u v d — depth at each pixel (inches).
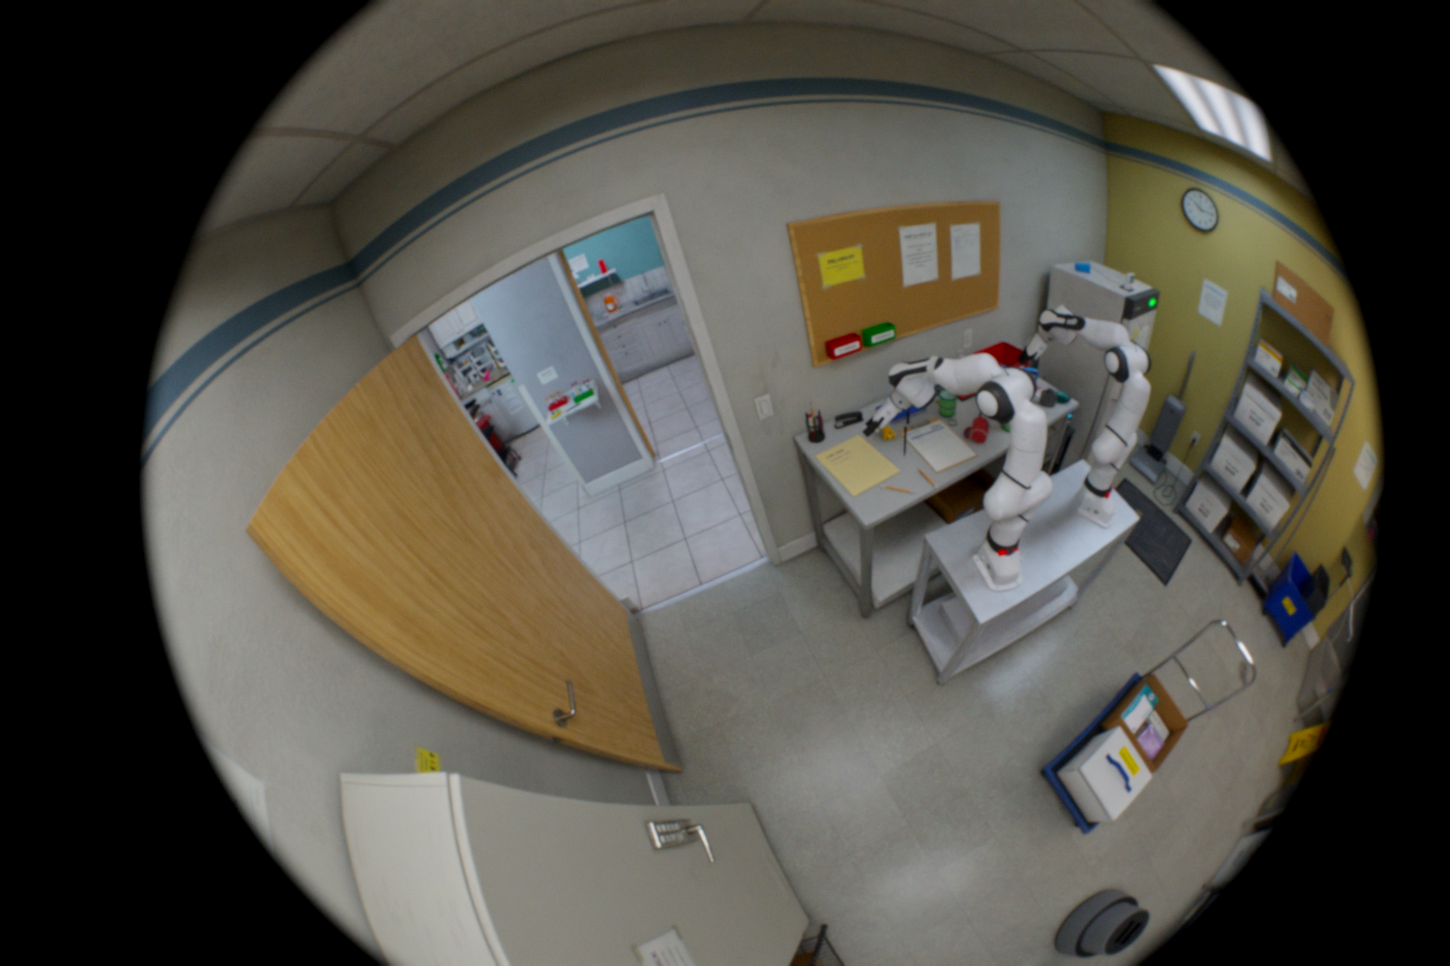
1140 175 44.87
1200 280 45.19
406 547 26.06
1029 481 36.64
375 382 26.46
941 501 82.50
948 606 67.46
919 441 64.83
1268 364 27.50
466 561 35.51
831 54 31.54
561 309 91.25
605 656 61.11
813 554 95.36
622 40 23.09
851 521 88.58
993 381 34.72
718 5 19.59
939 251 58.53
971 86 37.43
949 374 41.15
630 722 55.37
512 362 93.59
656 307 173.78
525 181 32.08
